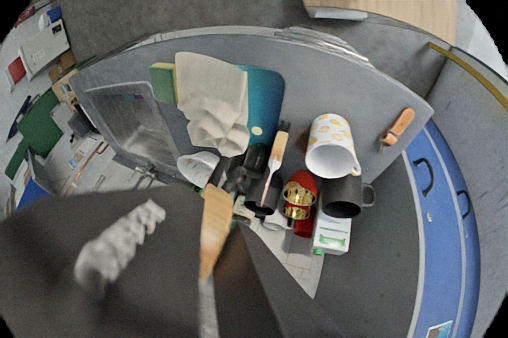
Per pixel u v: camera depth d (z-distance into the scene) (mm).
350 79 179
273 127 313
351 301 279
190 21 728
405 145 211
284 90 237
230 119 301
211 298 464
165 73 238
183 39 196
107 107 503
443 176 248
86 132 885
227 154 400
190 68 244
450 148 356
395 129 192
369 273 271
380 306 181
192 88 282
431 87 464
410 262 166
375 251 286
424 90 520
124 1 476
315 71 193
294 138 321
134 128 716
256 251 62
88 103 435
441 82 358
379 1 77
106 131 600
